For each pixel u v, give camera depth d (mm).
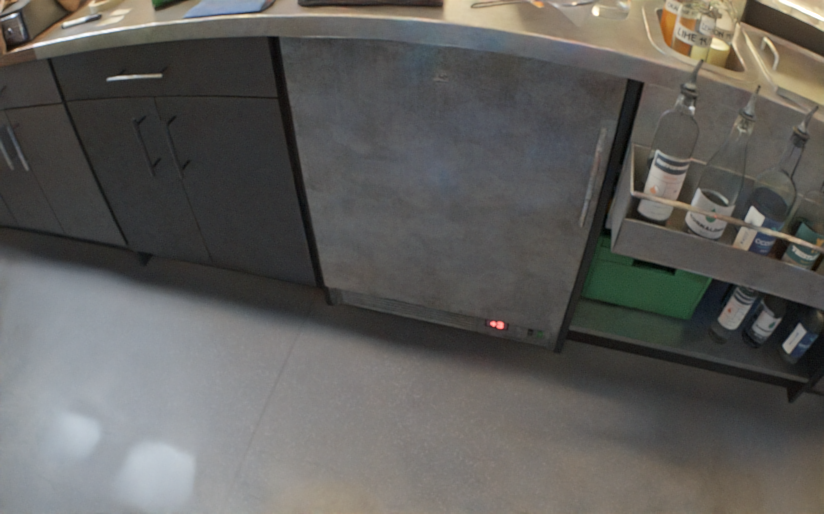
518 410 1334
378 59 853
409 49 824
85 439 1268
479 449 1276
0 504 1129
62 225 1527
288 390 1368
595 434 1291
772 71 715
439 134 952
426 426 1312
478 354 1428
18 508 1131
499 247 1141
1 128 1176
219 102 1009
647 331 1309
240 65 925
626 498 1191
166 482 1213
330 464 1254
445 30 760
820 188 751
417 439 1292
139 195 1309
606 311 1346
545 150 919
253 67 924
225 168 1161
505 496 1207
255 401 1349
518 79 821
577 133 872
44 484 1181
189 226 1364
